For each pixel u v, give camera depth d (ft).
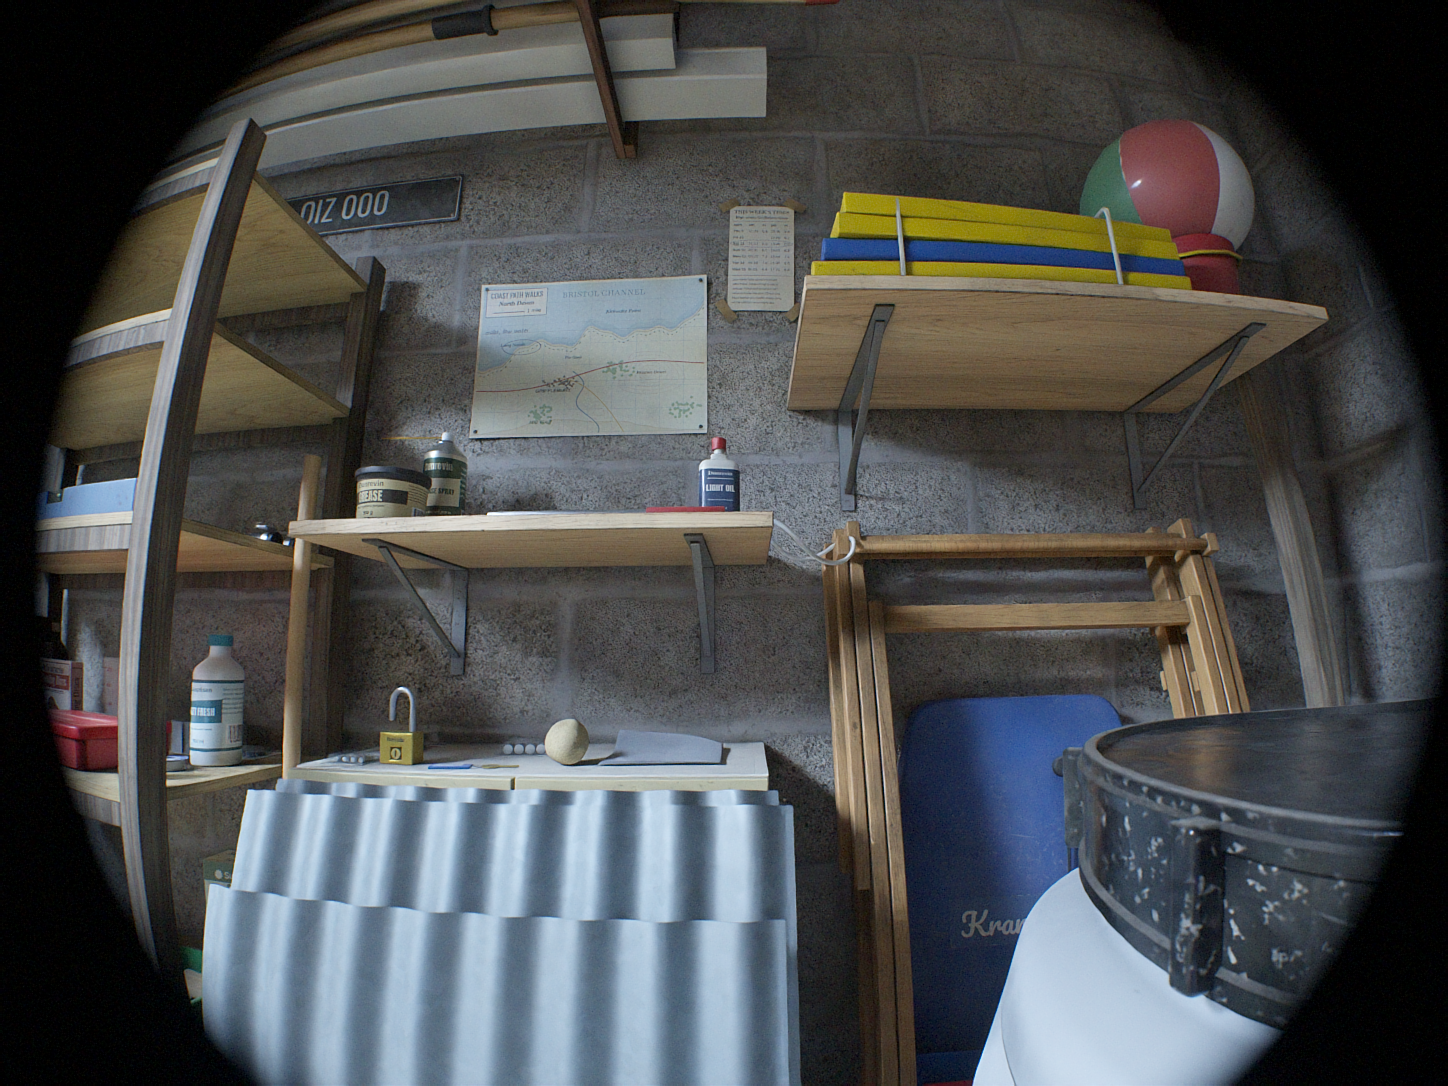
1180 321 2.453
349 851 1.998
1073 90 3.818
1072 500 3.409
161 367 2.095
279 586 3.232
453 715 3.276
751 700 3.275
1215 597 2.890
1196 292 2.315
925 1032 2.708
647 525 2.401
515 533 2.462
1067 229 2.442
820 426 3.480
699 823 2.032
